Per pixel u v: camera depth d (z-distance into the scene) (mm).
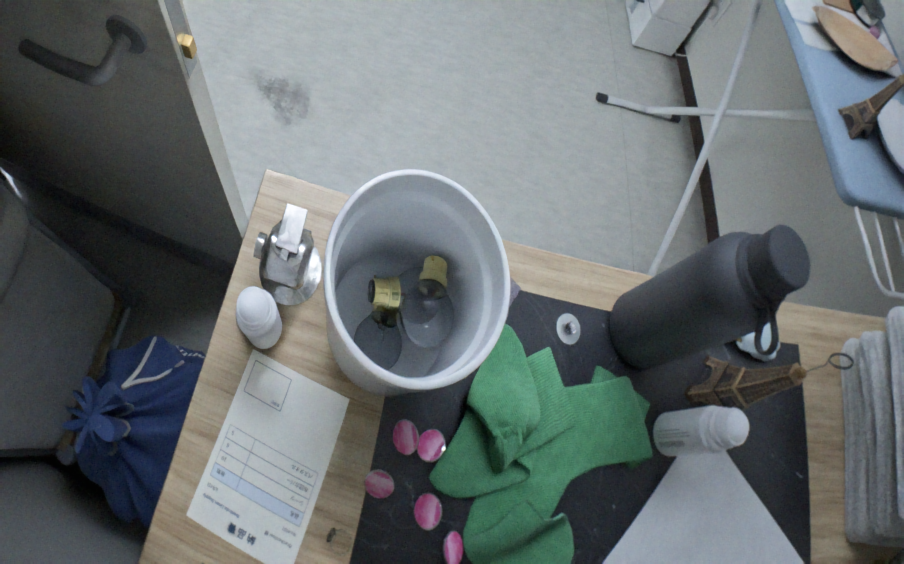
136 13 459
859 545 222
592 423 352
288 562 320
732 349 369
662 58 1627
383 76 1652
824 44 621
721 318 265
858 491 242
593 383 375
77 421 634
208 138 628
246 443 377
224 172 726
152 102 596
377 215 370
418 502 338
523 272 448
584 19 1754
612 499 318
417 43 1726
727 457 312
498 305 283
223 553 326
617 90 1562
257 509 345
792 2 680
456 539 316
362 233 386
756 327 240
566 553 298
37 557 536
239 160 1498
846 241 695
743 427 252
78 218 1401
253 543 330
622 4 1790
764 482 290
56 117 795
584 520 313
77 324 910
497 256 298
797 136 924
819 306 727
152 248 1346
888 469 218
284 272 409
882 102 467
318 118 1571
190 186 790
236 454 372
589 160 1422
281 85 1650
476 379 381
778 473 290
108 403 653
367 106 1588
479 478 342
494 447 338
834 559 225
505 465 330
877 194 459
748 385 297
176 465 367
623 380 363
